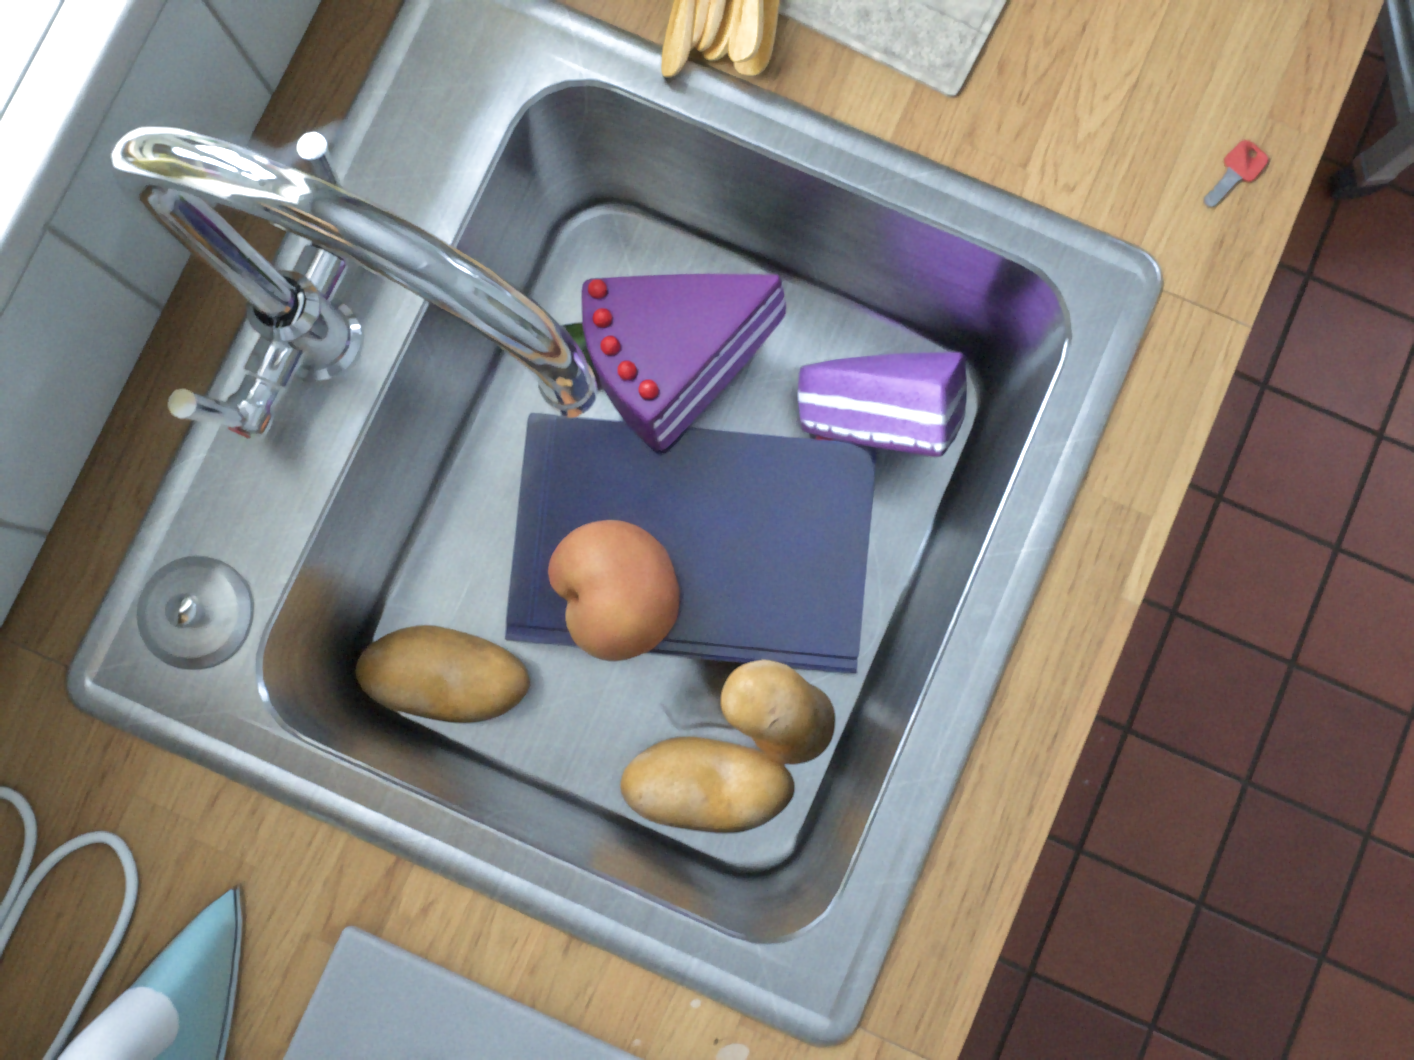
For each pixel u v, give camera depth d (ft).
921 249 2.971
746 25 2.770
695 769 3.076
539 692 3.270
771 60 2.890
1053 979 5.509
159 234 2.662
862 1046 2.635
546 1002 2.641
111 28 2.118
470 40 2.883
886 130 2.872
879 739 2.917
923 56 2.879
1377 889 5.563
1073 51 2.897
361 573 3.092
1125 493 2.776
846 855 2.740
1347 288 5.886
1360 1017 5.499
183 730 2.693
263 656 2.734
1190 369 2.810
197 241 2.087
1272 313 5.870
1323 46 2.902
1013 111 2.879
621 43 2.879
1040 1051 5.473
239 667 2.712
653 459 3.132
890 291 3.249
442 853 2.664
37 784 2.688
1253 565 5.730
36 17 2.117
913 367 3.097
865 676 3.280
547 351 1.812
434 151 2.851
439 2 2.893
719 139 2.886
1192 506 5.759
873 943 2.647
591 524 2.944
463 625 3.289
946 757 2.694
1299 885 5.563
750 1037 2.636
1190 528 5.747
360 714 3.130
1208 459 5.786
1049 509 2.758
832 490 3.127
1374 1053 5.481
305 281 2.550
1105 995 5.503
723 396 3.365
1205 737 5.637
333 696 3.062
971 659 2.723
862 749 3.044
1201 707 5.652
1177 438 2.791
